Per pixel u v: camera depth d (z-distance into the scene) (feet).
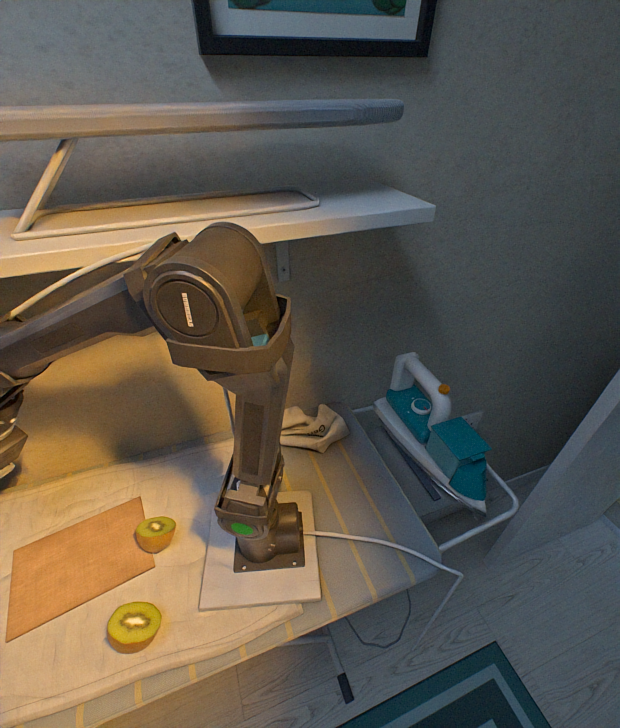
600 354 3.623
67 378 1.799
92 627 1.454
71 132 0.932
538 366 3.340
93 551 1.680
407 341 2.507
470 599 4.039
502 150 1.872
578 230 2.430
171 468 2.056
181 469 2.050
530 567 4.299
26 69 1.129
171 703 3.381
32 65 1.128
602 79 1.826
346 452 2.139
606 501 4.232
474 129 1.752
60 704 1.272
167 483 1.979
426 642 3.731
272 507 1.375
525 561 4.354
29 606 1.504
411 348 2.567
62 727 1.231
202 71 1.277
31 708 1.264
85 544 1.706
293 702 3.378
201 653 1.383
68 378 1.801
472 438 1.891
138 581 1.588
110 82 1.212
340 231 1.235
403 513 1.831
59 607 1.500
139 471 2.042
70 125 0.921
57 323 0.899
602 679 3.486
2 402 1.217
